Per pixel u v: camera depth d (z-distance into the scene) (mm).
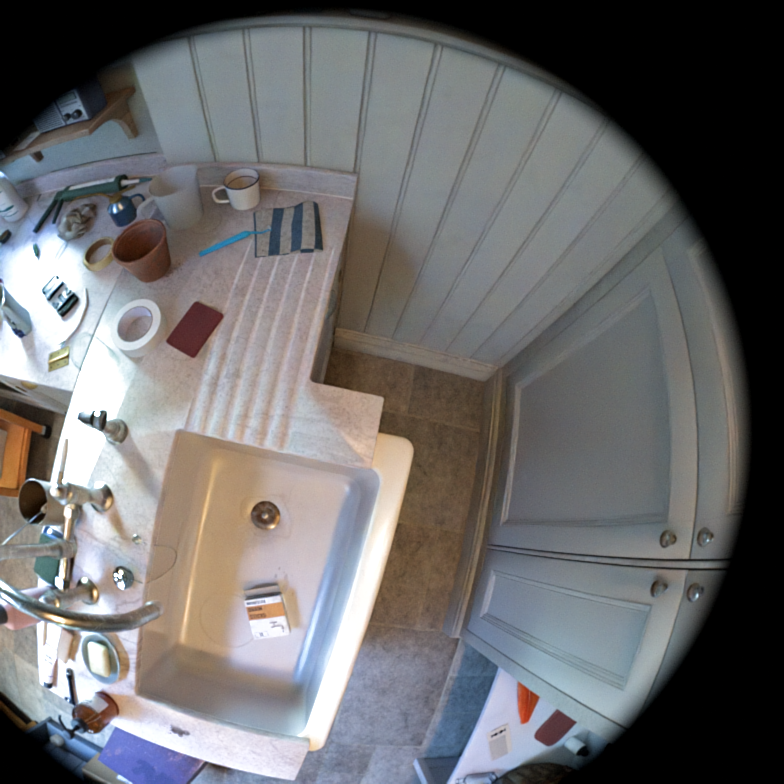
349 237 1003
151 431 694
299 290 760
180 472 779
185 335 725
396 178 743
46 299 756
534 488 1120
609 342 802
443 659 1443
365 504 807
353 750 1331
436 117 536
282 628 814
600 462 790
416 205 817
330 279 767
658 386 591
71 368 718
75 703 552
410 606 1496
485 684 1409
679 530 445
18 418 1321
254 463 923
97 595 619
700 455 425
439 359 1602
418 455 1629
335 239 790
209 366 723
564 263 832
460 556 1536
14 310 656
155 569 707
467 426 1660
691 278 440
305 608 864
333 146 679
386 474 719
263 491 923
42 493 621
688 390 477
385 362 1711
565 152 494
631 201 516
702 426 428
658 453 569
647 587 488
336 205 814
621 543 619
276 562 890
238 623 852
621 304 727
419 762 1269
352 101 541
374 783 1276
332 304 879
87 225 806
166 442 691
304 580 879
